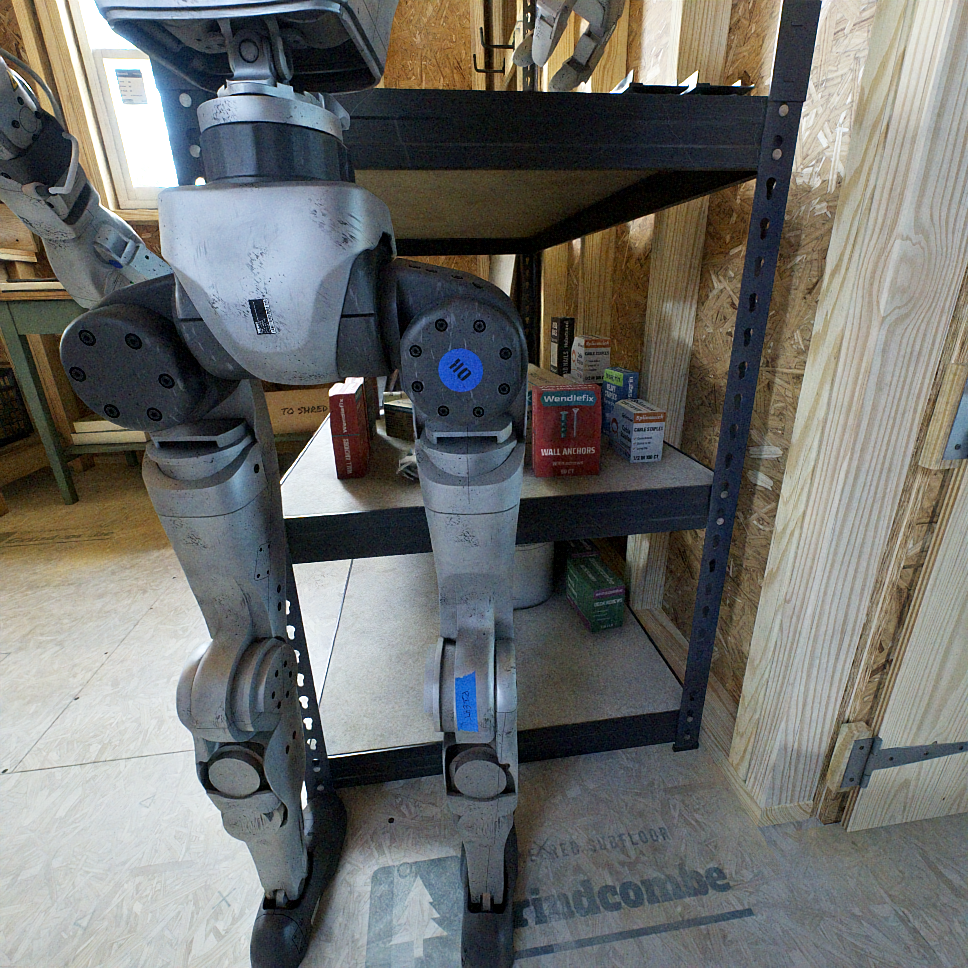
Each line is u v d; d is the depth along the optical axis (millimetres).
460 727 423
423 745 728
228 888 629
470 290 329
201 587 456
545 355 1684
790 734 625
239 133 281
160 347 329
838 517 519
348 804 729
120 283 468
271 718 473
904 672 574
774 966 544
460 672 429
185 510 408
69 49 1791
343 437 678
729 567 835
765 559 743
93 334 325
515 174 741
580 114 479
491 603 461
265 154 285
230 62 295
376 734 748
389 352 349
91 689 959
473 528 408
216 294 298
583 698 804
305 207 284
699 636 722
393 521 599
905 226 423
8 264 1891
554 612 1021
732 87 490
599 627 957
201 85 342
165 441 420
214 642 459
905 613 564
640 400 784
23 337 1653
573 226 1216
